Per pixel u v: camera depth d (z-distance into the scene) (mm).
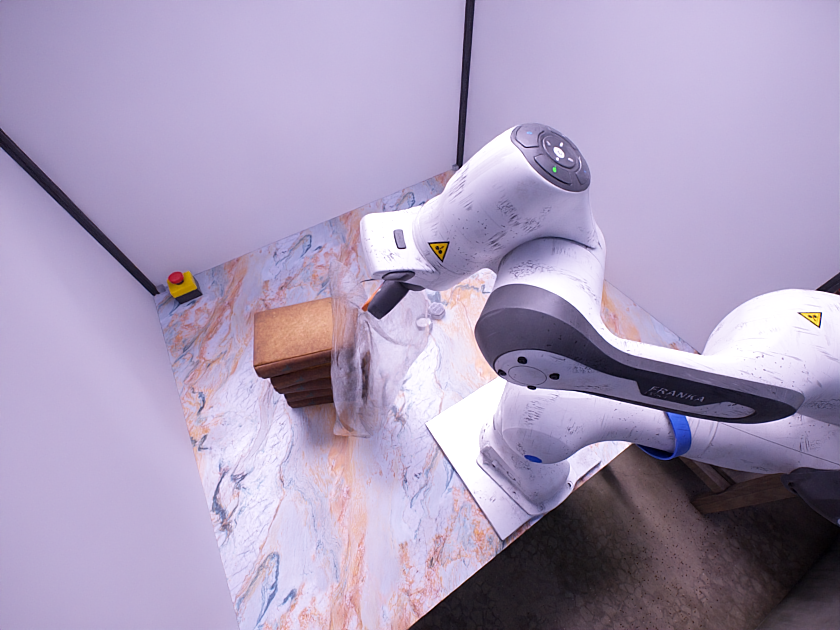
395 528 737
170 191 964
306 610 665
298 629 650
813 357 275
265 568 705
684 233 835
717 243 786
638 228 928
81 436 528
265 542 730
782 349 278
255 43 846
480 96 1192
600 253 320
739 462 440
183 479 735
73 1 662
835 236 622
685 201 802
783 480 397
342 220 1303
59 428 496
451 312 1048
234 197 1067
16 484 398
